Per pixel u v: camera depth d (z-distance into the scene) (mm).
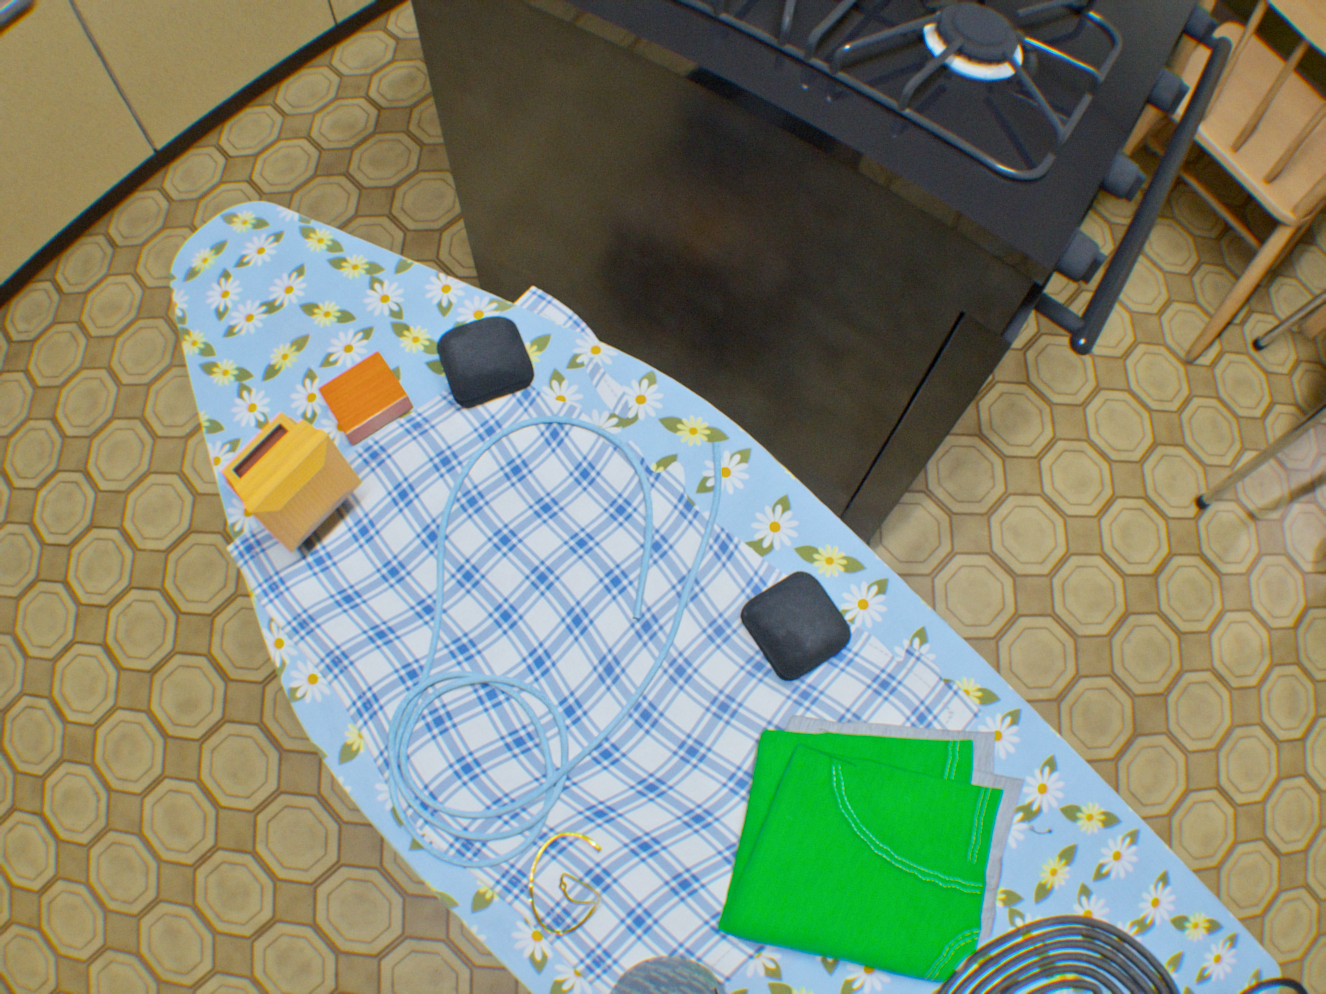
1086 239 783
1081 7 811
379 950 1361
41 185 1524
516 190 1166
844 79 760
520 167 1111
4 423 1643
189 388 1668
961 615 1553
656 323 1239
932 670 642
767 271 982
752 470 688
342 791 1444
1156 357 1722
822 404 1141
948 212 735
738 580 661
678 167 922
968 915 570
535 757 620
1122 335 1736
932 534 1598
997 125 757
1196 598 1564
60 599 1531
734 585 660
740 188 890
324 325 722
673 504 678
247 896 1379
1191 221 1840
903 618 655
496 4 858
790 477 687
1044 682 1516
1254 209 1864
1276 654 1528
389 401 679
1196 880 590
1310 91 1415
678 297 1146
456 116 1095
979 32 762
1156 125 1678
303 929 1366
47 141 1463
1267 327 1758
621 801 611
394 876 1402
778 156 816
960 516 1609
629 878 595
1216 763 1465
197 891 1376
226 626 1526
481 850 599
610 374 711
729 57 773
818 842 587
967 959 572
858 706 633
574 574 661
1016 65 738
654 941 581
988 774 612
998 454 1648
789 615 617
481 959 1362
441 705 630
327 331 721
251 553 659
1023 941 574
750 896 574
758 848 582
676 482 684
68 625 1516
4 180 1441
